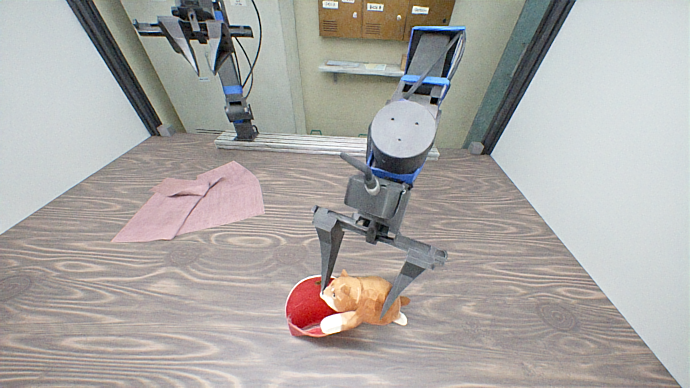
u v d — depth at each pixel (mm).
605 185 466
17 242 481
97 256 466
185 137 855
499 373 349
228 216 564
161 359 342
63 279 427
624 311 422
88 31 626
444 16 1315
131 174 673
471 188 699
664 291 371
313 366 345
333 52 1584
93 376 323
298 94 1670
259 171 714
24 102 520
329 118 1922
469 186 707
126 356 343
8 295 400
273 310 403
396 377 339
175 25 335
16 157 512
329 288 256
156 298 409
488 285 458
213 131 1709
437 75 317
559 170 572
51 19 557
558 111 583
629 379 350
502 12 1387
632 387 343
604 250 461
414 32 411
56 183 585
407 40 1405
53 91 569
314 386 327
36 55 535
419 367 350
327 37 1525
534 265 499
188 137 856
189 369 335
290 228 546
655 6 402
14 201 513
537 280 472
